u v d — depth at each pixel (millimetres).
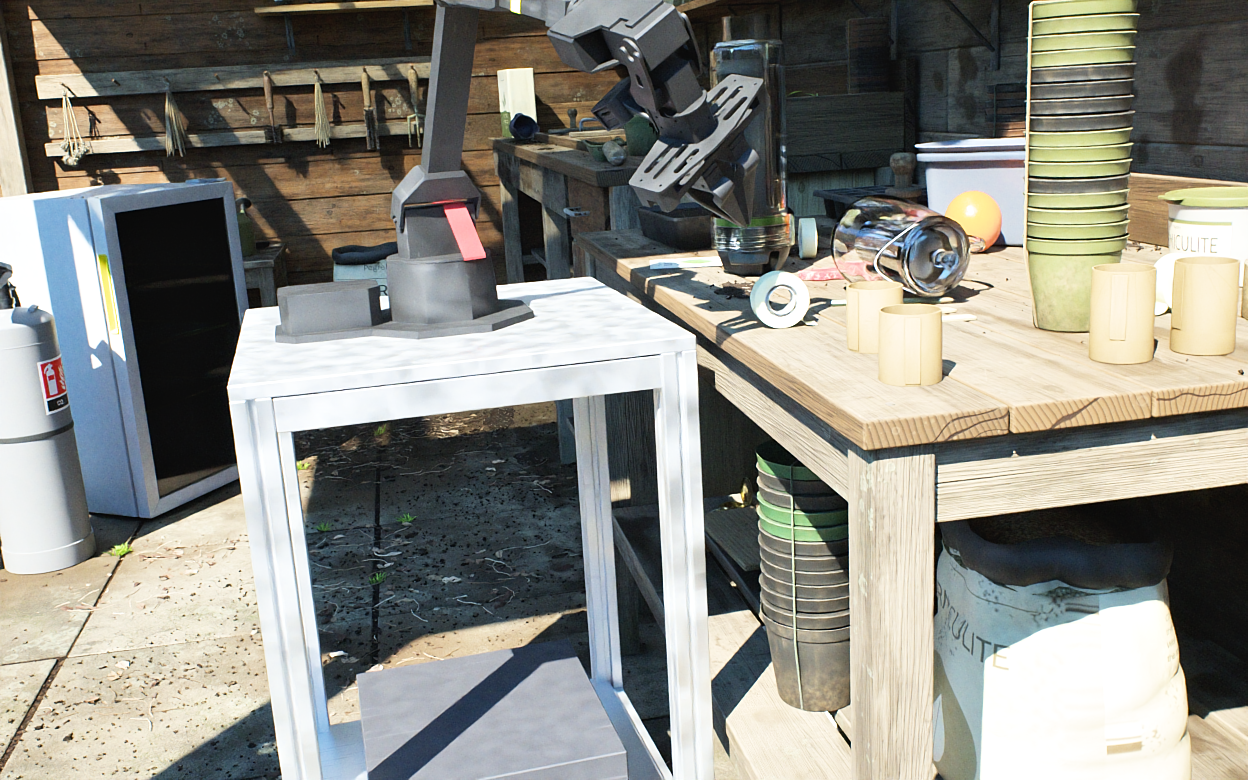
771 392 1125
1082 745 1093
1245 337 1035
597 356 1249
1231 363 950
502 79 4347
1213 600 1581
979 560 1130
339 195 4488
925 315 919
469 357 1227
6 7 4138
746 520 1990
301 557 1665
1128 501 1206
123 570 2818
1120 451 915
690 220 1778
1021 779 1111
